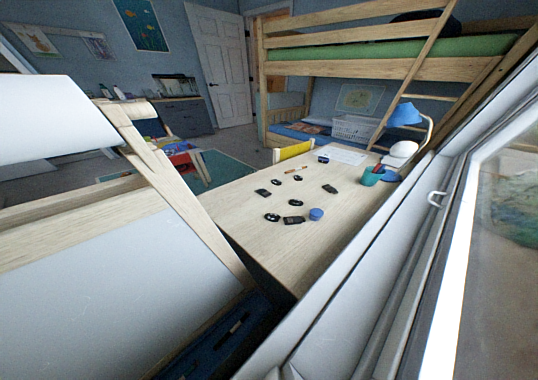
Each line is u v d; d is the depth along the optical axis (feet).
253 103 11.882
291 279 1.248
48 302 0.672
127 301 0.910
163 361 1.354
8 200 4.896
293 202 1.939
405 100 6.339
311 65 4.861
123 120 0.542
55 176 6.025
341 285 1.031
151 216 0.799
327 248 1.478
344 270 1.111
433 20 3.028
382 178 2.423
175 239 0.945
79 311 0.766
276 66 5.611
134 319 0.994
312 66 4.859
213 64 8.778
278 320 2.679
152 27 6.941
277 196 2.082
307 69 5.003
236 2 8.243
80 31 5.874
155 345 1.221
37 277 0.616
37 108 0.407
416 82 5.853
